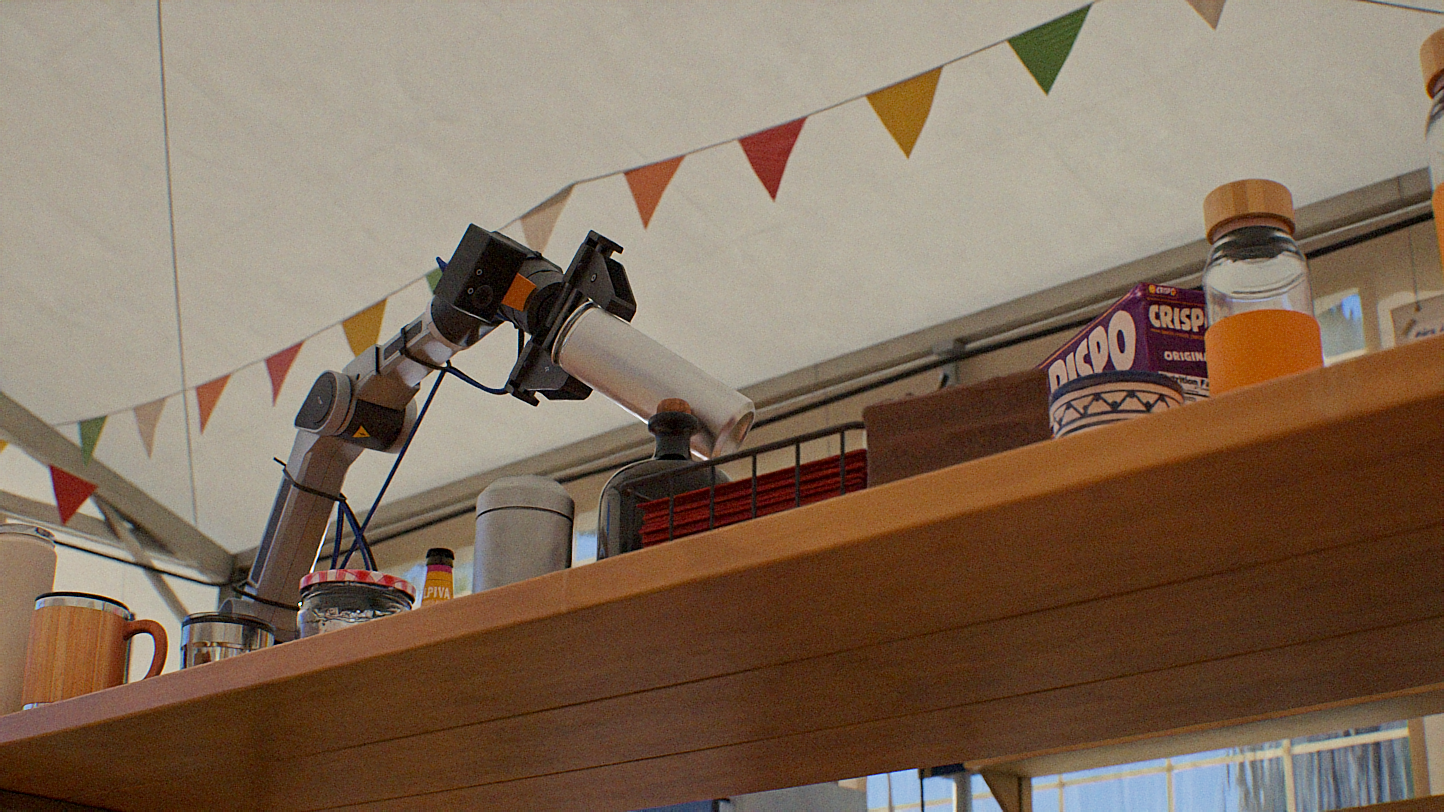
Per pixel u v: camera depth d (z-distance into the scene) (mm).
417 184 4468
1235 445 801
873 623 1070
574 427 5209
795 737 1366
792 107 3983
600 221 4437
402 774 1530
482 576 1236
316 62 4186
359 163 4448
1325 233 3930
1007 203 4101
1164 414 829
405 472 5621
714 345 4760
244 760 1493
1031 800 3841
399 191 4505
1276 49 3573
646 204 3966
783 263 4423
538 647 1130
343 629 1195
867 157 4065
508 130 4233
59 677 1531
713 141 4122
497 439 5346
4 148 4720
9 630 1623
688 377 1432
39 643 1547
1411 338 3677
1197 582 990
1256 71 3629
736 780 1527
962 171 4042
